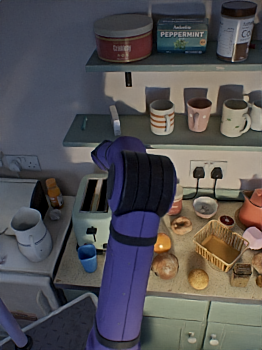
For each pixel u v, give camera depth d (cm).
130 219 49.3
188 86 109.5
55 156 137.8
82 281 113.1
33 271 118.8
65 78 112.9
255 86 106.7
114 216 52.6
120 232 50.4
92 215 111.7
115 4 95.1
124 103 116.7
